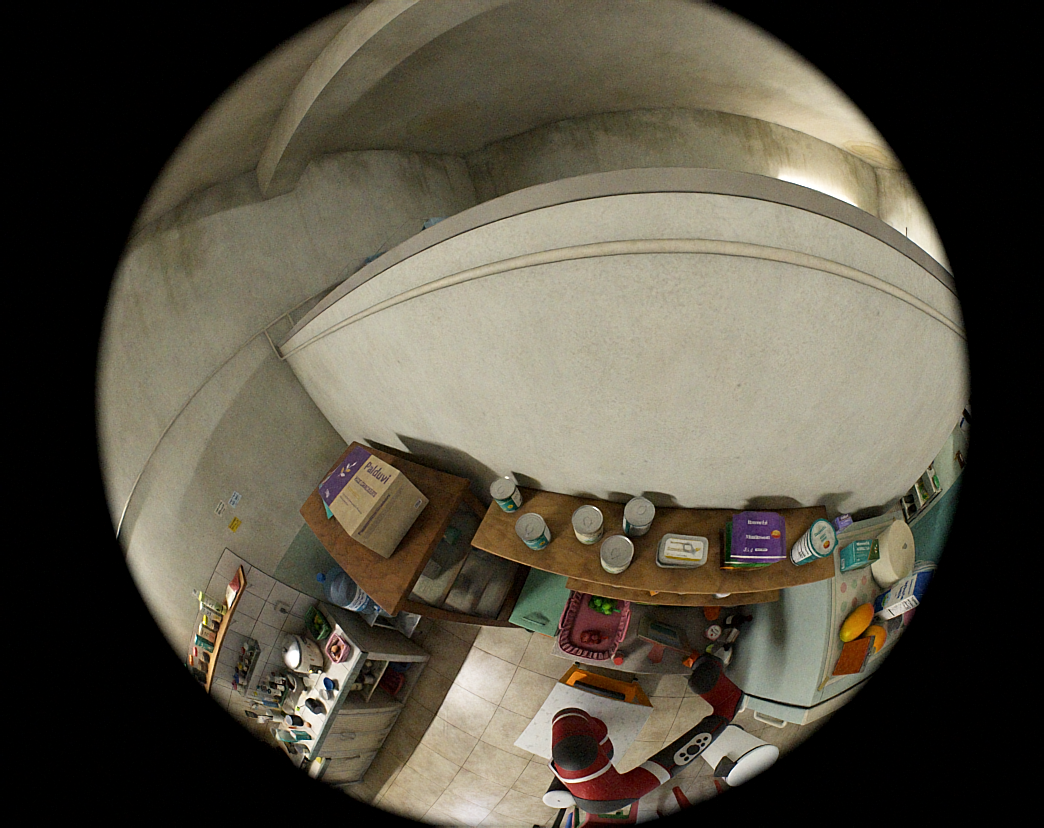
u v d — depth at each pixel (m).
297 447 1.019
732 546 0.338
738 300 0.214
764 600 0.380
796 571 0.254
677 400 0.339
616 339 0.316
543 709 0.493
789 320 0.191
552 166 1.846
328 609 0.884
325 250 1.032
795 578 0.244
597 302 0.292
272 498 0.822
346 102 0.280
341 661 0.568
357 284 0.397
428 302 0.381
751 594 0.422
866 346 0.125
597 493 0.591
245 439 0.709
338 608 1.005
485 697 0.875
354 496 0.532
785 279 0.166
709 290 0.225
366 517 0.477
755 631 0.389
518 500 0.628
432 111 0.837
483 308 0.356
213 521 0.422
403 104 0.630
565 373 0.385
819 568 0.216
